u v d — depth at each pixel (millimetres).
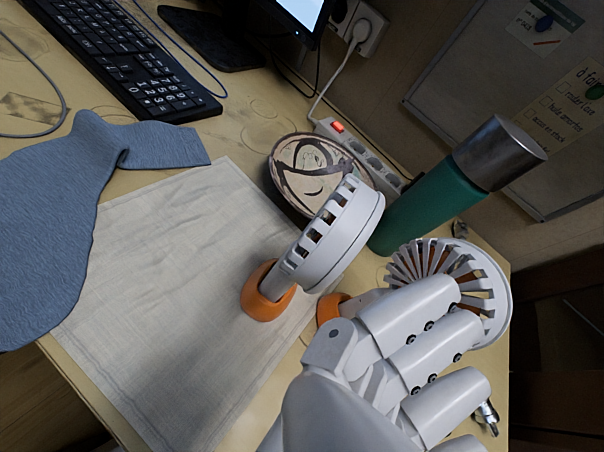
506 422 343
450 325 74
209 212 319
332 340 61
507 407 358
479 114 488
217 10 654
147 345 221
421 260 223
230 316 263
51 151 271
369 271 385
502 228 579
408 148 610
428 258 188
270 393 242
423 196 314
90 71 357
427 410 73
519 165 240
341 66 547
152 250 265
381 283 382
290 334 279
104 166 278
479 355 389
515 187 515
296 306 301
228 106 456
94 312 218
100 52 363
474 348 177
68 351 198
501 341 429
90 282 228
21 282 204
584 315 549
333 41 585
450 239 197
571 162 447
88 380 195
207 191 335
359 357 60
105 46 374
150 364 214
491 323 153
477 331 74
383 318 62
